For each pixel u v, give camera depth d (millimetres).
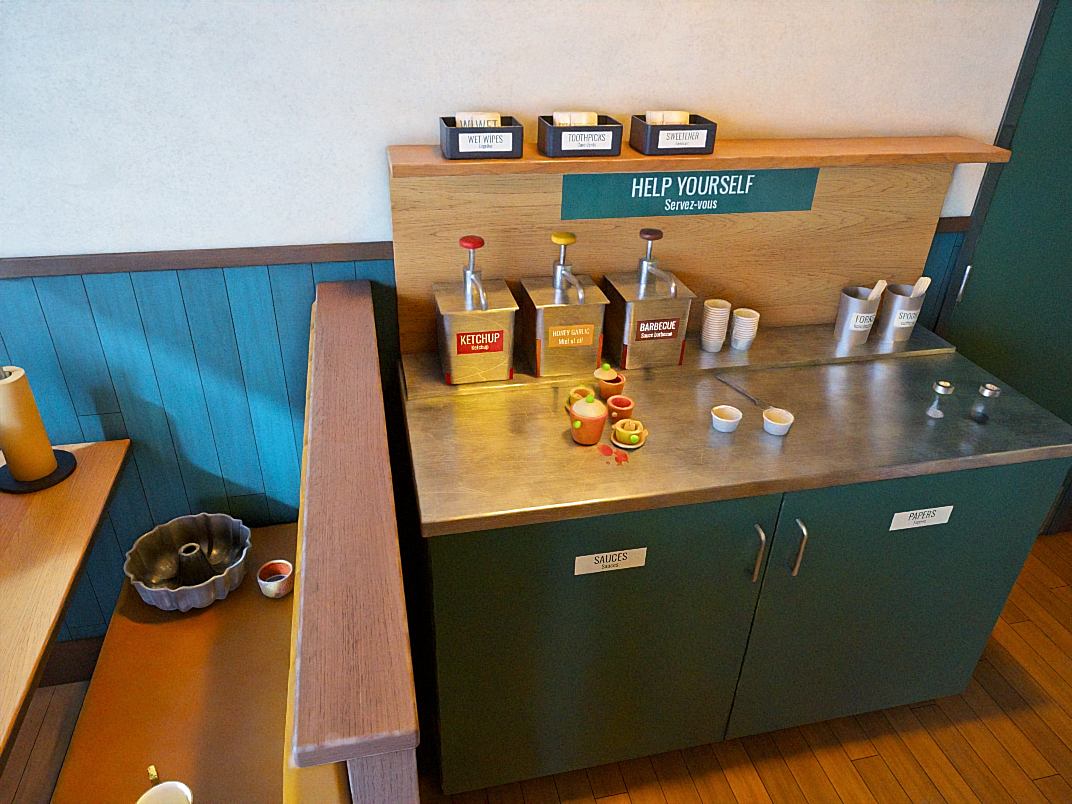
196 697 1465
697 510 1423
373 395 1233
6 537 1428
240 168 1500
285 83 1442
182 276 1579
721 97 1646
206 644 1577
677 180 1702
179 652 1557
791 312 1954
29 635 1228
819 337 1920
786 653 1712
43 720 1941
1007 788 1860
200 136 1455
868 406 1654
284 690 1485
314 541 924
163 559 1757
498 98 1543
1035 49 1749
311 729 701
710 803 1804
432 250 1656
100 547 1859
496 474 1395
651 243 1683
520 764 1695
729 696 1745
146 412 1711
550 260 1730
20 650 1202
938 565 1676
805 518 1501
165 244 1539
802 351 1847
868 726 2001
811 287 1929
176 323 1625
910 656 1832
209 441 1782
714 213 1763
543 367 1676
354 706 724
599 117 1569
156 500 1829
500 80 1527
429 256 1661
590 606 1488
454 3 1439
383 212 1606
